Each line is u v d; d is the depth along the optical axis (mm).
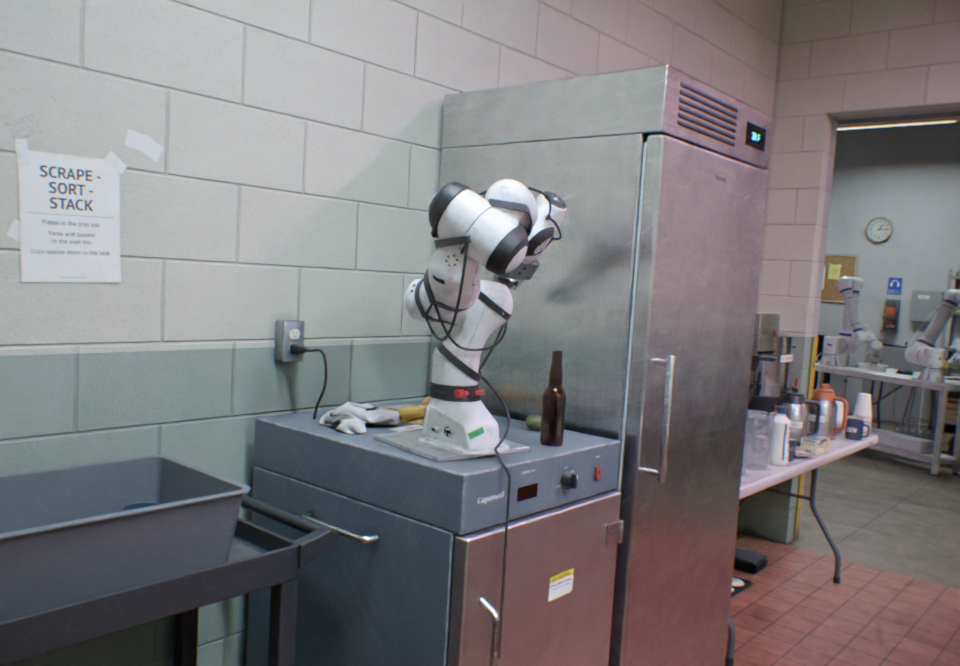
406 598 1802
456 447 1841
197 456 2104
